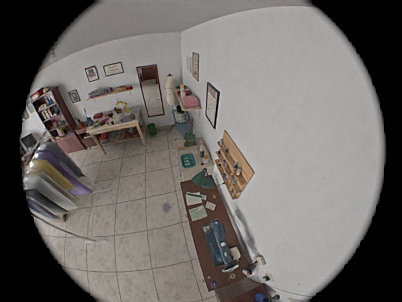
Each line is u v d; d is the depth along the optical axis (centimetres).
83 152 274.3
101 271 114.2
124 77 226.2
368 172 18.8
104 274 112.3
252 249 91.0
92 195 198.3
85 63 173.3
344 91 22.4
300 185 44.2
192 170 147.4
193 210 126.8
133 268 128.7
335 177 29.6
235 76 74.3
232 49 68.8
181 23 99.8
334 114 27.4
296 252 45.6
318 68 27.8
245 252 105.7
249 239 94.7
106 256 132.2
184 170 146.1
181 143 175.9
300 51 31.3
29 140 180.9
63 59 142.9
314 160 37.0
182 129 209.2
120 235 158.8
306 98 35.5
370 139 17.7
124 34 126.5
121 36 141.1
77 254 119.9
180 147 170.2
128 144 301.1
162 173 245.6
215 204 132.2
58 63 141.6
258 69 53.9
